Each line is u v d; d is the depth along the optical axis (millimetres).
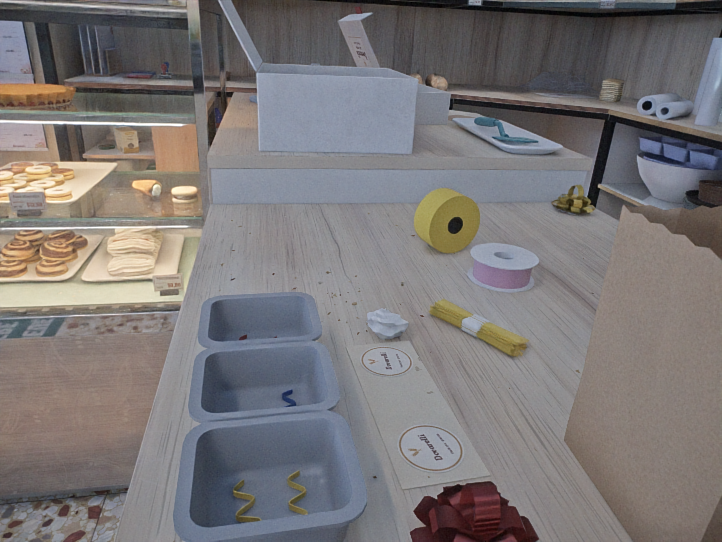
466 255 705
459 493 303
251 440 330
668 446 278
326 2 3044
